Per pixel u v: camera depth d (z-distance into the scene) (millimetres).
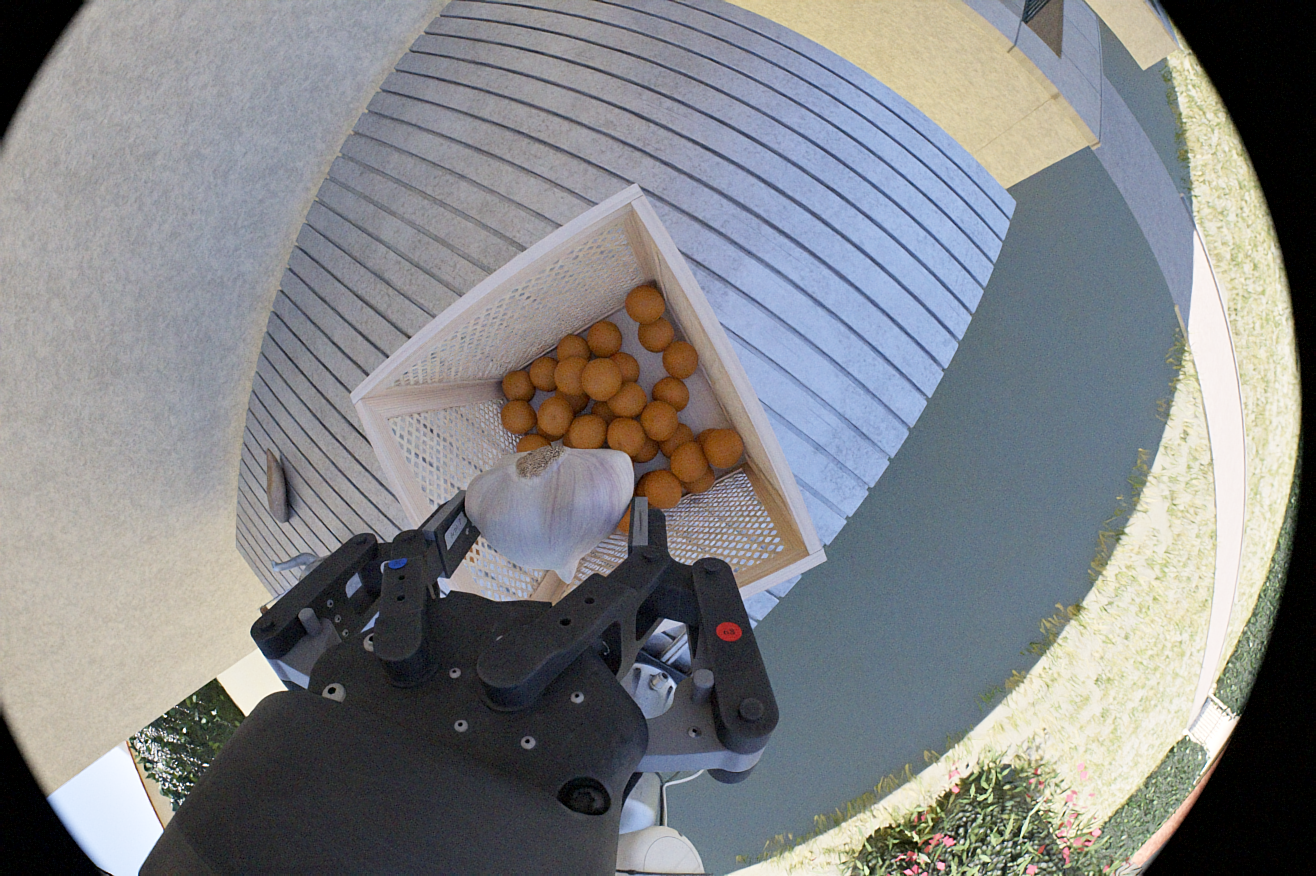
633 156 497
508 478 141
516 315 342
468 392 470
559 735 57
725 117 463
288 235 669
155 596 588
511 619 87
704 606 90
